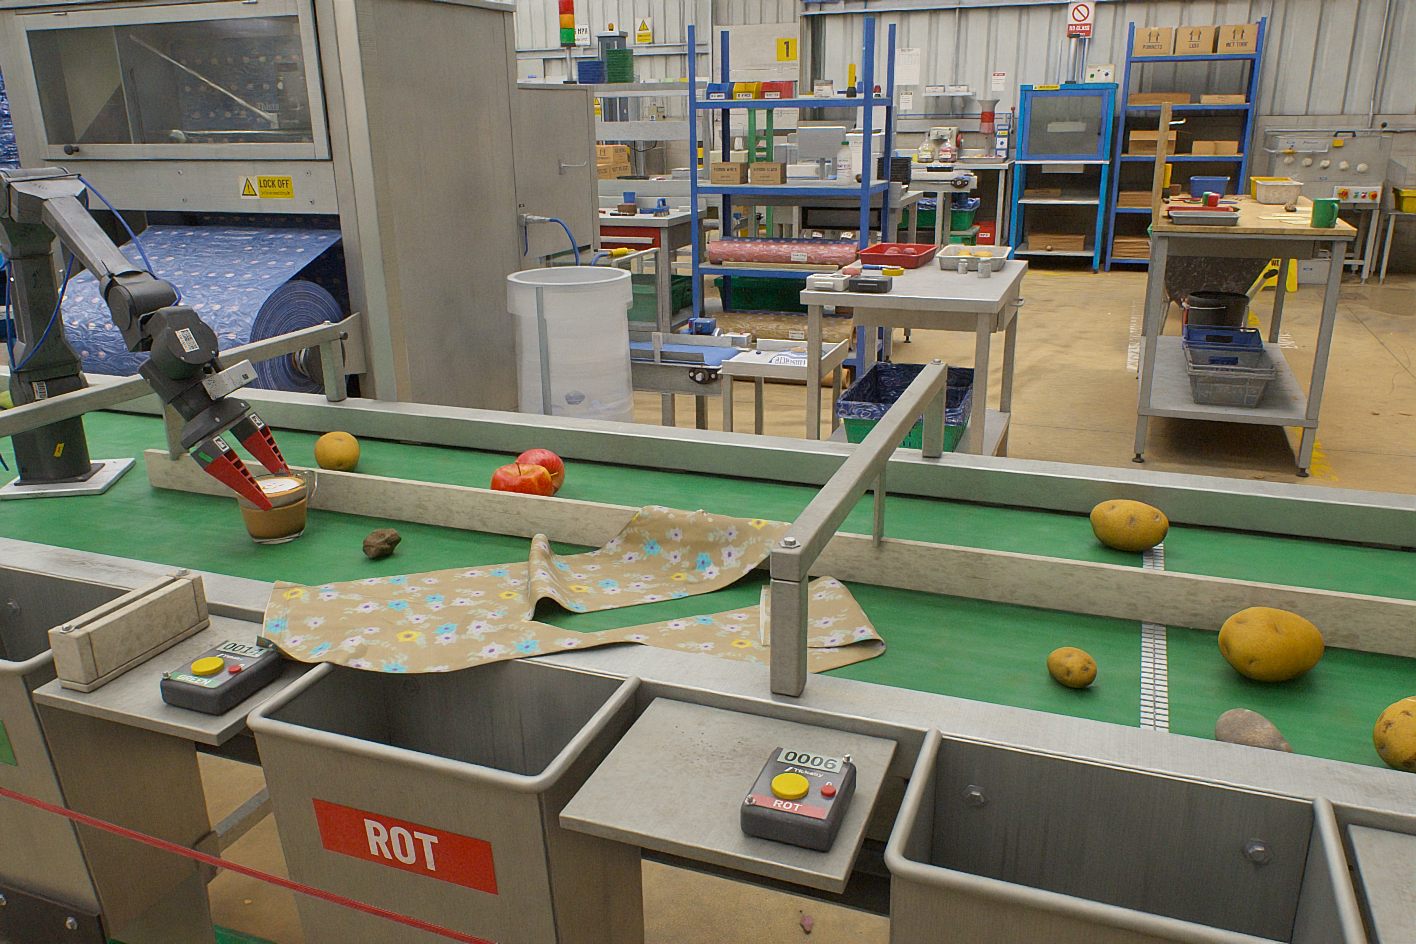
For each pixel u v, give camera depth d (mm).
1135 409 4975
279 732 831
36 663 940
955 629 1091
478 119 3675
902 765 840
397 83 3261
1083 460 4283
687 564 1231
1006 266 3865
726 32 5670
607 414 3630
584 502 1295
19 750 982
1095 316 7152
